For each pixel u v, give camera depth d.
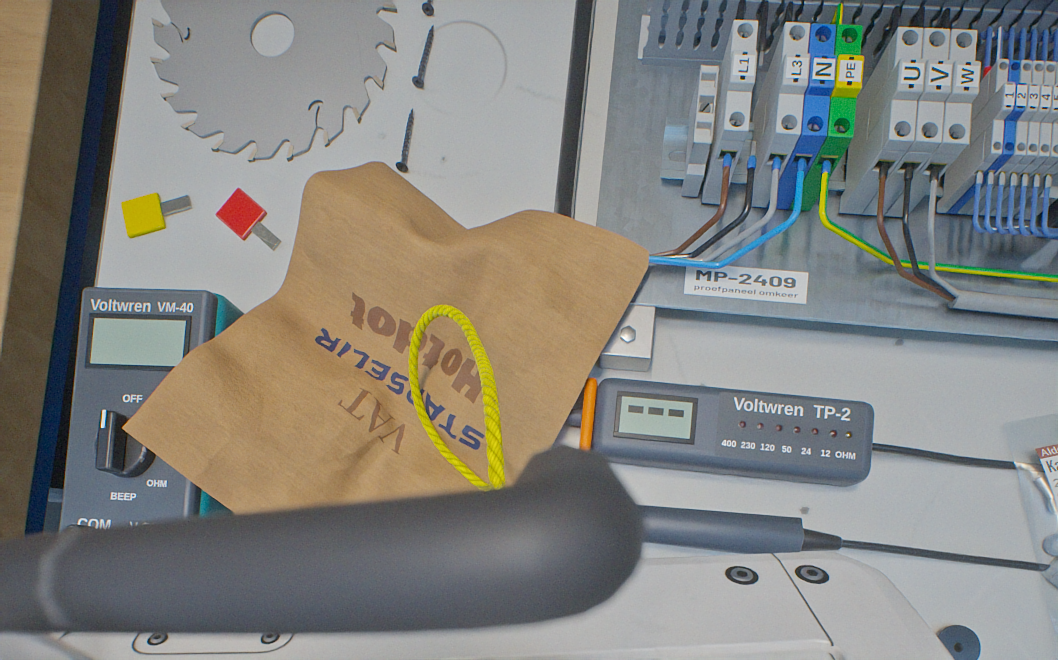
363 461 0.373
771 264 0.346
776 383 0.367
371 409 0.366
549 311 0.335
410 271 0.348
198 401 0.338
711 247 0.349
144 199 0.396
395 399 0.378
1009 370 0.358
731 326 0.370
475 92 0.389
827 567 0.154
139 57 0.406
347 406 0.362
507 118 0.387
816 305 0.343
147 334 0.349
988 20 0.310
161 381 0.347
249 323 0.364
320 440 0.356
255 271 0.392
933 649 0.127
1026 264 0.337
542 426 0.353
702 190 0.351
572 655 0.127
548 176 0.383
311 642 0.130
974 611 0.352
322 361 0.371
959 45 0.293
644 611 0.138
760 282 0.346
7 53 0.412
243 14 0.400
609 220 0.354
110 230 0.400
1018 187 0.314
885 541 0.357
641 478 0.369
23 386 0.421
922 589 0.355
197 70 0.400
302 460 0.355
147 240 0.398
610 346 0.352
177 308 0.349
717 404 0.341
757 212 0.348
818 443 0.336
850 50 0.291
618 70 0.358
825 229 0.345
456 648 0.128
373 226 0.346
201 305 0.348
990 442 0.357
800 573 0.151
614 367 0.370
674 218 0.351
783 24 0.320
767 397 0.339
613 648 0.128
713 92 0.313
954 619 0.352
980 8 0.332
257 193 0.395
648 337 0.351
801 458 0.336
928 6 0.307
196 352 0.339
